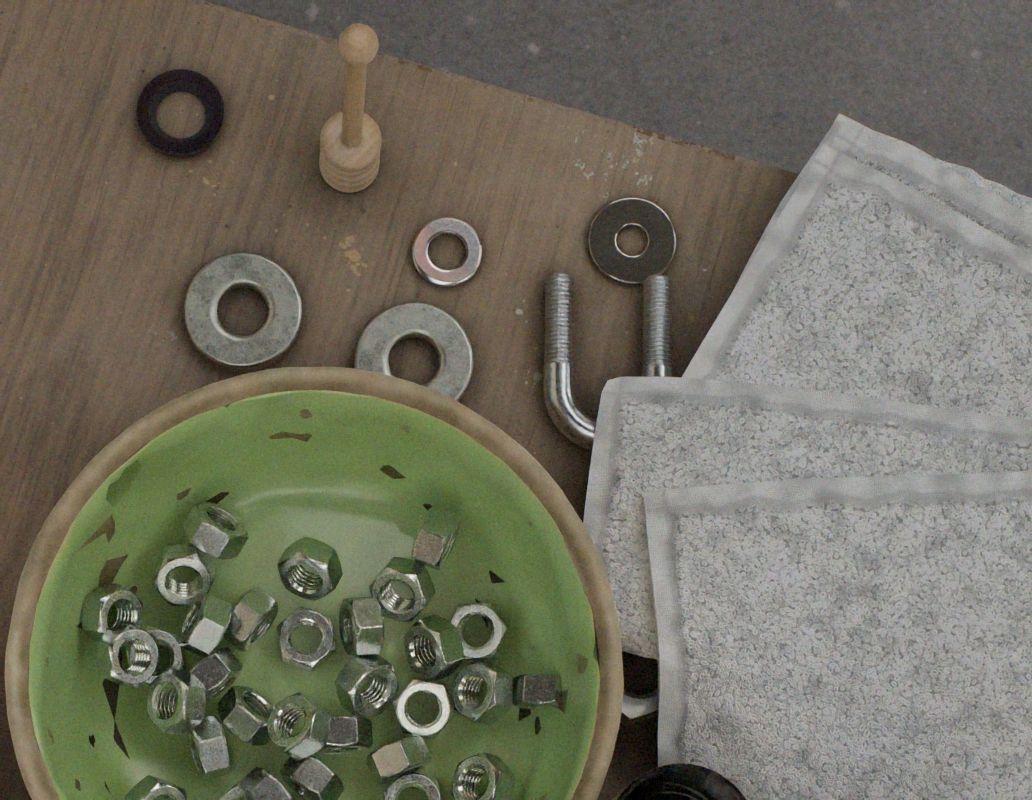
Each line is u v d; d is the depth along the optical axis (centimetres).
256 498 90.8
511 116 93.9
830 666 88.9
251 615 88.7
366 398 85.7
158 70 94.0
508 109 93.9
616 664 84.4
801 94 170.7
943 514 89.1
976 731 88.8
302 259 93.3
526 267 93.3
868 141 91.7
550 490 85.0
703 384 90.6
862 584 88.9
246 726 88.5
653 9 171.3
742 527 89.2
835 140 92.0
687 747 89.3
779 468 89.8
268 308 92.5
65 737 87.9
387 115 93.8
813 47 171.0
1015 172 170.2
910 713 89.0
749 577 89.0
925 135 170.4
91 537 87.4
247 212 93.4
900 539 89.0
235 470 89.9
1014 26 171.3
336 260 93.3
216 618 88.1
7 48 94.0
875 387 90.4
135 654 88.9
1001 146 170.4
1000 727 88.7
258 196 93.5
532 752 89.5
